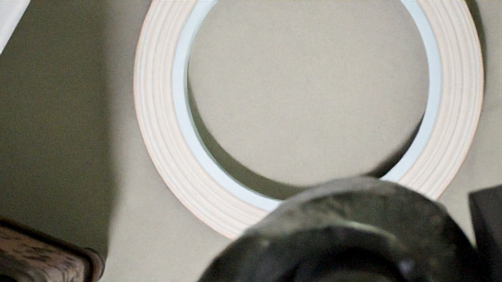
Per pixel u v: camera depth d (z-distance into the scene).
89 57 0.408
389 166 0.390
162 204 0.404
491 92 0.384
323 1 0.393
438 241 0.077
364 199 0.078
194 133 0.396
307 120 0.395
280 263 0.074
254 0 0.397
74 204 0.410
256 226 0.072
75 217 0.410
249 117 0.398
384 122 0.390
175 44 0.397
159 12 0.397
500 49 0.383
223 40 0.399
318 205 0.076
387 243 0.077
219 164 0.400
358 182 0.081
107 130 0.407
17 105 0.413
